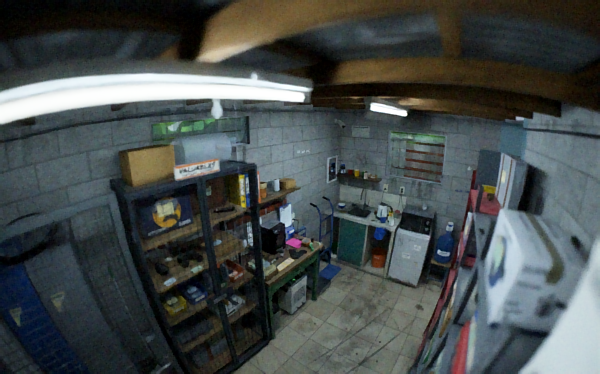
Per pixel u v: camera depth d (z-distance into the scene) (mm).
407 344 2042
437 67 638
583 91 276
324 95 1610
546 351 127
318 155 3360
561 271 273
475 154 2505
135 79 400
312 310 2751
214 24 414
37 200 939
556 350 105
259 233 1828
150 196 1291
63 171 1076
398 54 767
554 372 82
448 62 607
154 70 416
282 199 2882
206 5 405
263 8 327
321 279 3249
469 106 1427
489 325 421
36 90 242
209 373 1733
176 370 1143
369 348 2090
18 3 127
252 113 2286
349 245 3535
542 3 88
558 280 278
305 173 3175
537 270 326
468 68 568
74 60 519
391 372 1739
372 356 1980
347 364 1927
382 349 2047
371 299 2857
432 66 649
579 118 440
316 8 271
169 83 1332
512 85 479
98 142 1247
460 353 597
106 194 802
